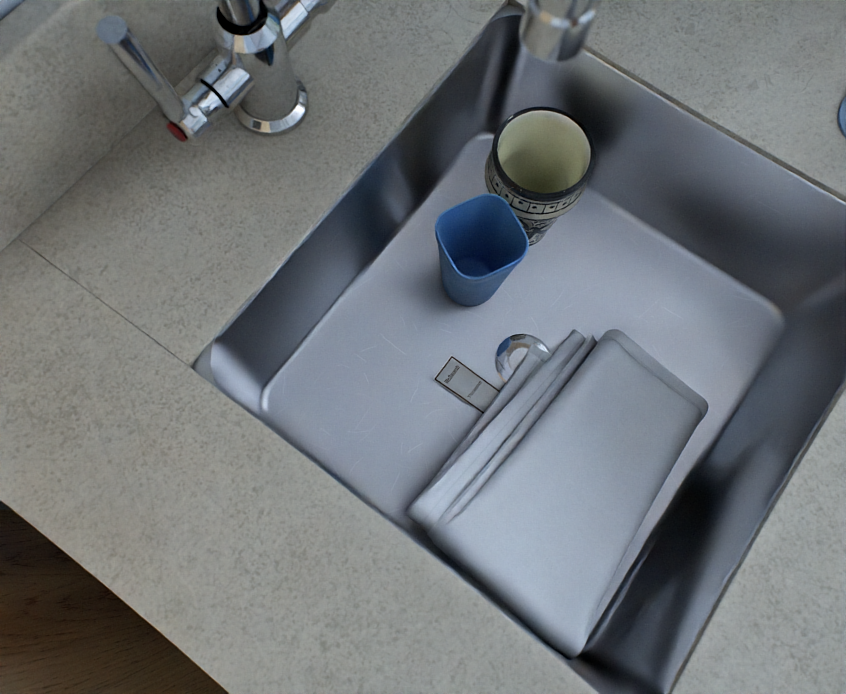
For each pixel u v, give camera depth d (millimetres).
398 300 599
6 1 373
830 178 471
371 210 531
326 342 586
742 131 481
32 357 423
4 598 524
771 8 510
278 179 462
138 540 393
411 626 383
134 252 444
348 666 377
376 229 571
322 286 543
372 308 596
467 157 642
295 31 431
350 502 402
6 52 367
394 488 552
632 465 480
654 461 485
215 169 463
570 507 454
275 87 436
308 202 458
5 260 440
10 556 595
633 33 502
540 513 445
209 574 389
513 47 541
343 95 482
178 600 385
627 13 507
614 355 525
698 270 614
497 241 564
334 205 464
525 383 533
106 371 421
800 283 561
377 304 598
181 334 429
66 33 385
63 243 445
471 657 380
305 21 434
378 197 526
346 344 586
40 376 419
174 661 628
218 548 393
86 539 393
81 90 415
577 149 537
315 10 440
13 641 480
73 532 394
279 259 445
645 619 464
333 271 543
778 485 418
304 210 456
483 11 505
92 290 436
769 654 385
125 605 666
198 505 399
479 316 597
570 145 543
